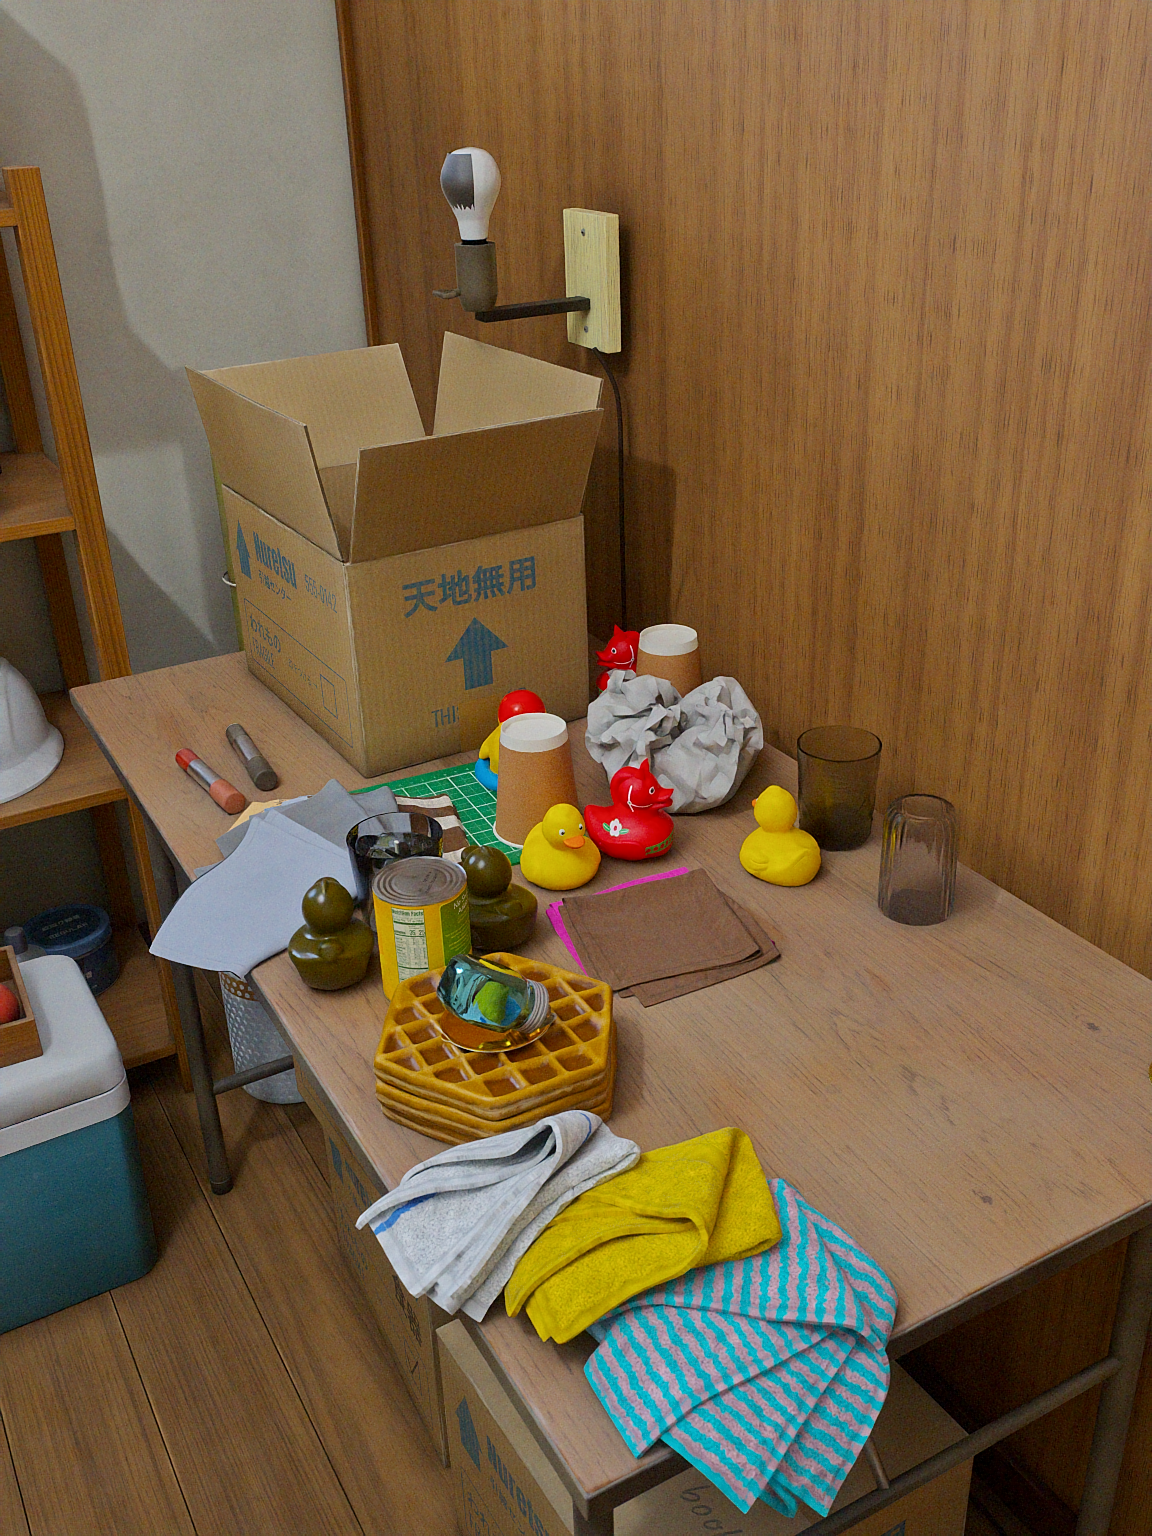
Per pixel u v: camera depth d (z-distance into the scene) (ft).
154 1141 7.220
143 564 7.823
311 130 7.401
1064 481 3.933
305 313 7.737
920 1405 4.517
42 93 6.757
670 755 4.748
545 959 4.106
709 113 4.896
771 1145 3.395
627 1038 3.772
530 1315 2.866
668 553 5.830
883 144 4.217
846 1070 3.628
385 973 3.919
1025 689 4.257
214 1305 6.269
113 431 7.486
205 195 7.271
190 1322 6.189
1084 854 4.212
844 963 4.041
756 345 4.984
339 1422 5.716
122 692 5.905
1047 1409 3.979
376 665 4.986
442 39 6.441
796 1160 3.347
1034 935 4.133
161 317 7.389
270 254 7.534
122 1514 5.389
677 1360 2.734
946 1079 3.585
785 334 4.831
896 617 4.689
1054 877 4.344
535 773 4.546
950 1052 3.678
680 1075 3.632
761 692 5.487
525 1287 2.868
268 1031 7.223
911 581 4.581
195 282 7.405
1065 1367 4.878
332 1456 5.580
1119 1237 3.187
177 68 6.993
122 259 7.196
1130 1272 3.963
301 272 7.645
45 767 6.855
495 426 4.680
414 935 3.798
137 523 7.724
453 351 5.899
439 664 5.114
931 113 4.026
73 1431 5.720
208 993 8.329
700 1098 3.552
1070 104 3.616
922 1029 3.766
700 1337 2.764
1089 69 3.543
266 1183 6.926
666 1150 3.107
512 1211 2.943
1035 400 3.952
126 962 8.063
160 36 6.906
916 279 4.235
